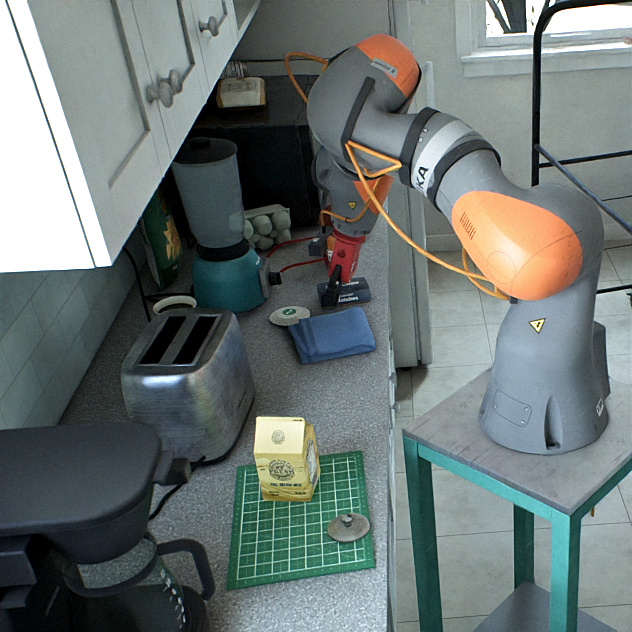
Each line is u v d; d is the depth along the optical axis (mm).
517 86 4099
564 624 1607
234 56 2844
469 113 4148
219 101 2381
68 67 1037
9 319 1575
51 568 1187
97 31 1170
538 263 1366
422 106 4114
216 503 1517
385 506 1494
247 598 1334
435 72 4038
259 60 2859
